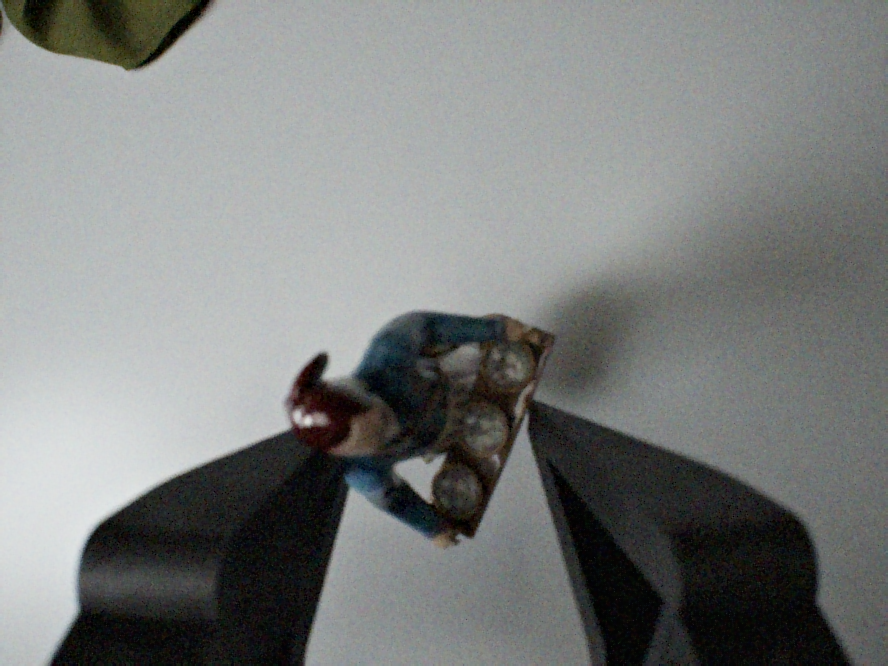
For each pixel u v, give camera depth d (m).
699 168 0.239
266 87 0.250
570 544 0.112
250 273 0.250
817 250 0.235
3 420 0.257
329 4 0.248
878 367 0.233
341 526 0.247
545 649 0.241
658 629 0.072
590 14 0.242
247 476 0.091
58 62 0.256
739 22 0.238
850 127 0.235
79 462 0.254
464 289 0.244
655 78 0.240
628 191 0.240
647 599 0.100
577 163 0.242
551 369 0.242
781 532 0.069
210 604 0.067
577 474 0.105
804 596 0.066
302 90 0.249
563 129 0.242
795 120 0.236
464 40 0.245
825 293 0.235
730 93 0.238
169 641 0.064
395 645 0.245
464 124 0.245
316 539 0.112
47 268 0.256
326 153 0.248
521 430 0.243
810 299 0.236
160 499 0.080
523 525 0.242
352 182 0.247
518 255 0.243
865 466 0.234
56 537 0.255
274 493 0.085
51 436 0.255
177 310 0.252
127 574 0.067
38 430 0.256
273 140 0.249
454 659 0.244
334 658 0.247
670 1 0.240
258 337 0.249
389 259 0.246
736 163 0.238
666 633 0.070
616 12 0.241
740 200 0.238
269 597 0.102
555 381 0.242
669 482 0.085
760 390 0.237
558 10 0.242
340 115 0.248
